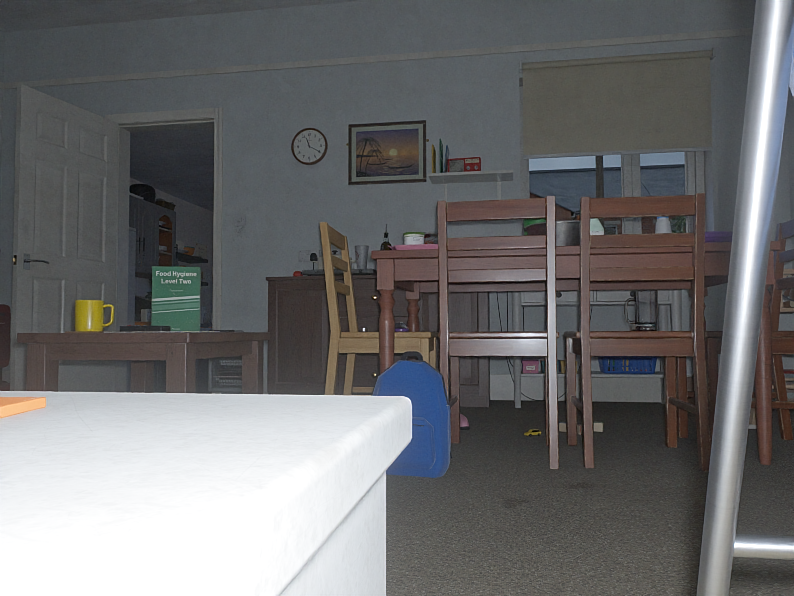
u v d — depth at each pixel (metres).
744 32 3.971
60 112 4.166
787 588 1.095
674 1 4.066
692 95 4.009
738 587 1.100
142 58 4.649
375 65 4.364
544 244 2.109
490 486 1.823
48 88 4.762
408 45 4.333
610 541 1.342
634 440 2.583
